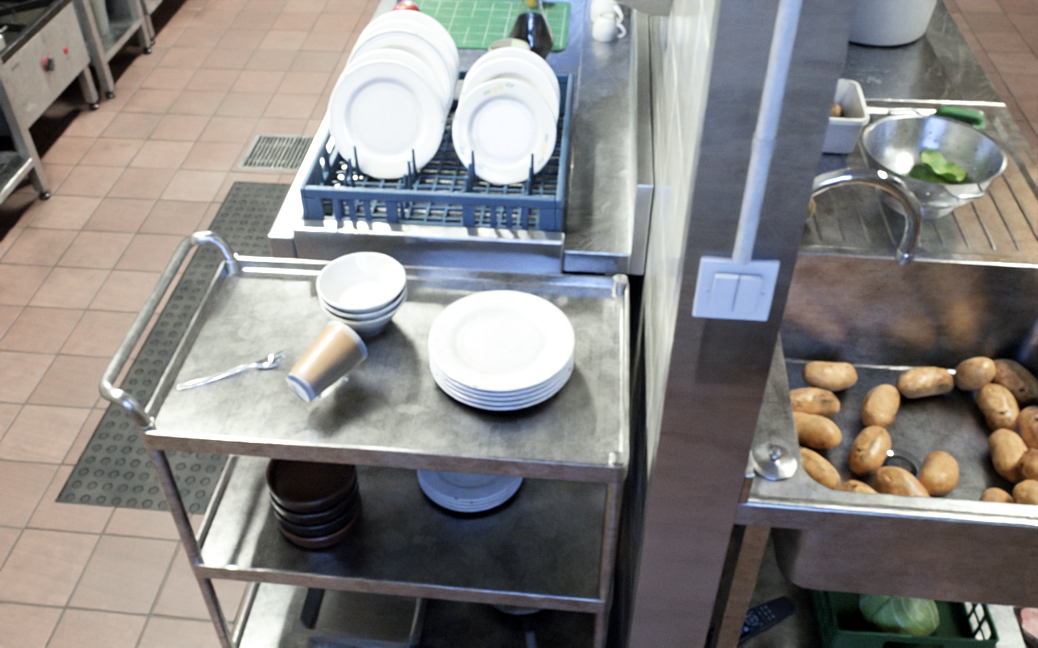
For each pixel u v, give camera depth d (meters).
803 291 1.842
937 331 1.863
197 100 4.088
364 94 1.938
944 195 1.773
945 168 1.921
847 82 2.111
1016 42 4.333
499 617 2.032
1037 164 1.995
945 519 1.331
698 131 1.013
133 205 3.500
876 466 1.694
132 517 2.438
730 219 1.046
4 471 2.563
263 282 1.788
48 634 2.194
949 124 1.920
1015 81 4.060
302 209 1.840
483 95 1.912
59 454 2.603
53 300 3.099
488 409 1.531
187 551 1.687
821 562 1.495
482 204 1.785
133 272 3.200
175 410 1.545
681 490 1.350
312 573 1.691
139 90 4.168
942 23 2.512
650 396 1.492
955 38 2.444
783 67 0.904
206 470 2.542
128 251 3.288
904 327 1.866
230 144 3.808
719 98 0.954
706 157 0.999
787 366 1.935
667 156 1.426
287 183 3.582
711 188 1.023
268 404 1.551
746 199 1.008
